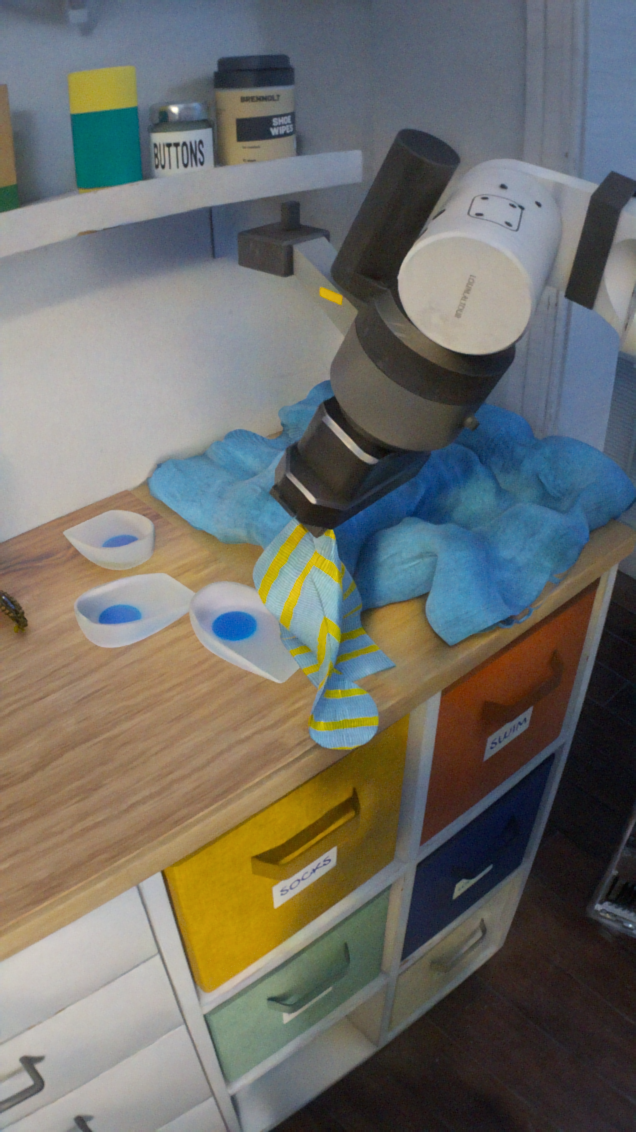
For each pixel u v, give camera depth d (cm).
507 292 35.0
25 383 81.4
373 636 74.5
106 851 55.8
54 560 84.8
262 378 101.9
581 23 64.8
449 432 46.6
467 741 85.7
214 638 71.1
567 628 89.3
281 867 68.3
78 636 74.9
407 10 80.4
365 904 90.6
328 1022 102.2
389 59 86.2
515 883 128.4
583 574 81.7
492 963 141.0
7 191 62.5
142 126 75.3
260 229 49.3
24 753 63.3
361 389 45.3
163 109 67.1
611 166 77.1
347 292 43.6
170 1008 71.7
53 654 72.9
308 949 86.7
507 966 140.1
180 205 68.3
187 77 75.3
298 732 65.0
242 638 73.4
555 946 142.6
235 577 81.6
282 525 83.0
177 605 77.7
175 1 69.5
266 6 75.9
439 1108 117.6
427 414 44.6
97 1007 63.6
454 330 37.6
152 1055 74.5
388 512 77.0
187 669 71.2
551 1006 132.1
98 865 54.8
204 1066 84.4
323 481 51.2
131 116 64.3
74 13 62.2
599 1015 129.3
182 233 84.8
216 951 73.3
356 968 100.2
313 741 64.2
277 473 52.6
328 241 49.3
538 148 75.8
